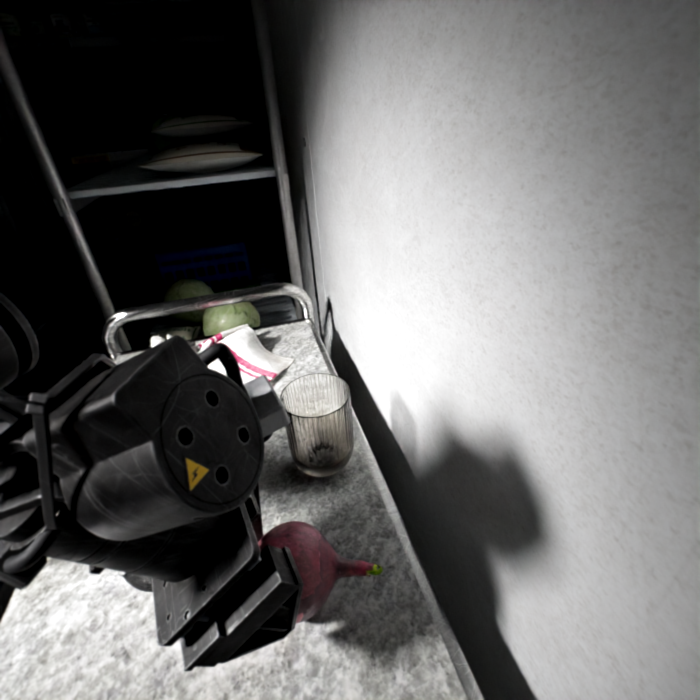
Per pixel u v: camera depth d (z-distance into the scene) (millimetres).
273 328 768
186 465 144
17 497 170
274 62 963
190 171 857
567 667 261
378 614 323
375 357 582
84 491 150
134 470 139
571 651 253
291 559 240
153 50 2025
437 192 306
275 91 753
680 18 129
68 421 139
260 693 284
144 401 139
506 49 206
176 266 1337
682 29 129
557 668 273
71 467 151
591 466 205
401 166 362
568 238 191
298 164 912
